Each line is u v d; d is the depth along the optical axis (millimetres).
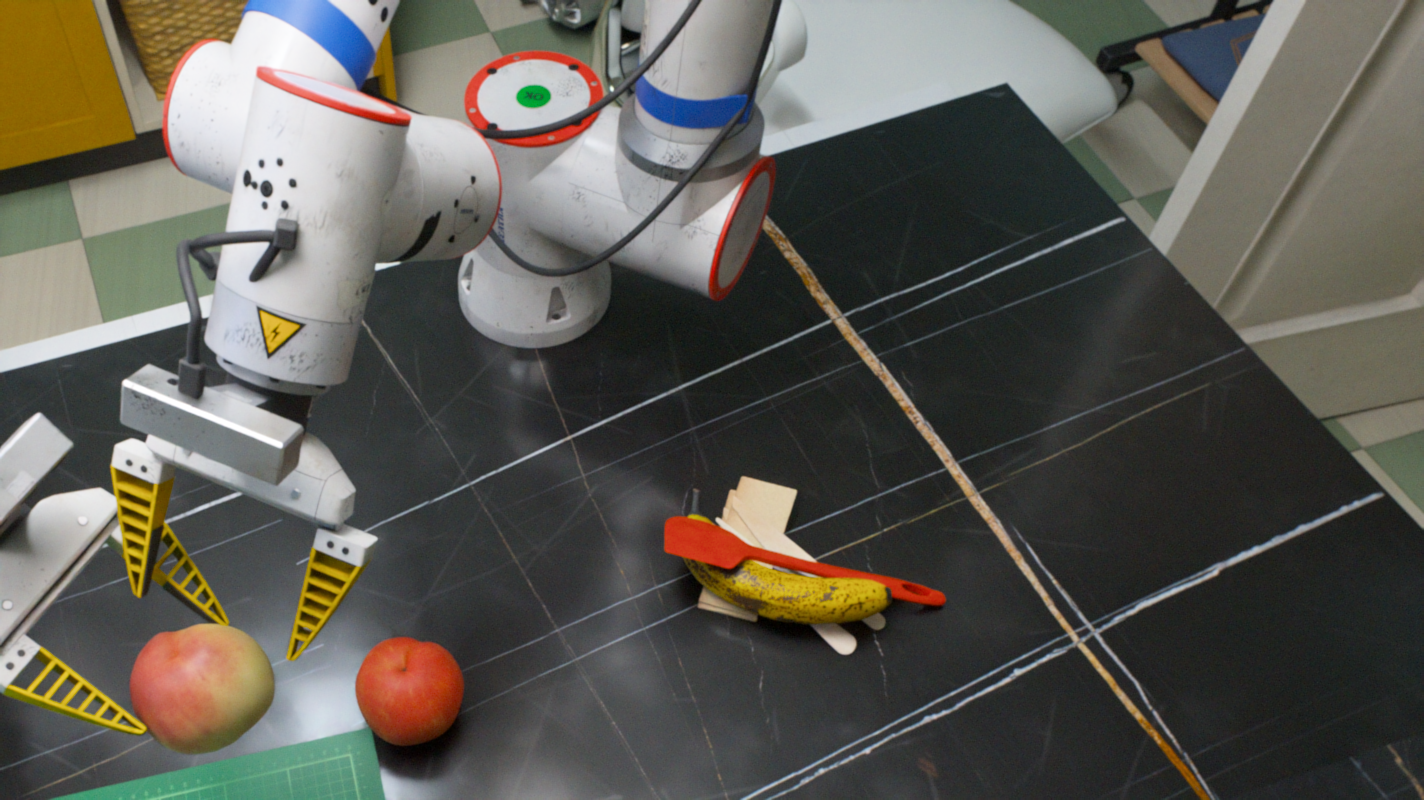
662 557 1109
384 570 1117
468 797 1001
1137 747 997
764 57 951
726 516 1121
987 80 1809
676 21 939
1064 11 2659
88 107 2382
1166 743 998
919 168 1341
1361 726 999
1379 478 2037
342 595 746
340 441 1195
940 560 1094
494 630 1080
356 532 745
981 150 1349
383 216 672
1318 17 1433
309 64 763
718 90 974
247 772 1019
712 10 924
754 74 964
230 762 1024
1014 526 1108
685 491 1145
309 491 721
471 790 1004
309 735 1037
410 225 703
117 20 2613
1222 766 987
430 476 1168
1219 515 1103
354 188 646
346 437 1197
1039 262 1264
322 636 1085
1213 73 2268
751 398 1196
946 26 1863
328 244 655
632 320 1255
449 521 1141
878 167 1346
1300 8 1419
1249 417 1154
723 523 1097
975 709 1020
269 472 653
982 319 1231
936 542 1103
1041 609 1064
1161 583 1071
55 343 1279
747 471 1153
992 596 1073
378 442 1192
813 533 1115
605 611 1084
